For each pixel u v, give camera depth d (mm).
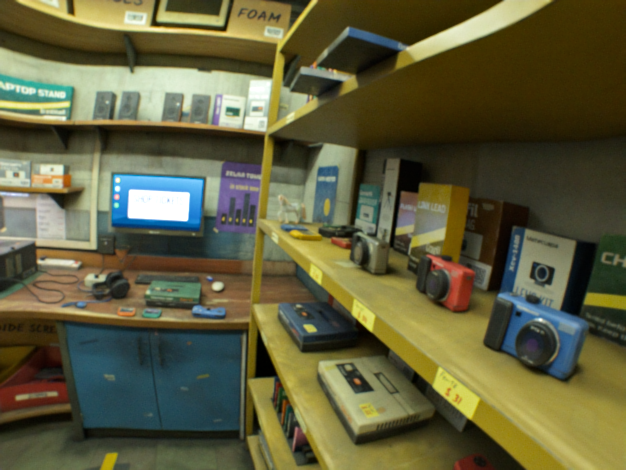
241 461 1313
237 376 1393
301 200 2032
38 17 1128
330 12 746
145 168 1695
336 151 1571
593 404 206
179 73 1641
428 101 471
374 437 558
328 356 914
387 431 565
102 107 1348
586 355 284
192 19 1286
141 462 1162
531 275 440
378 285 519
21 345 1423
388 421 558
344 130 876
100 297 1249
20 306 1022
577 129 388
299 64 1747
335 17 774
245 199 1917
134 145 1647
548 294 404
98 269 1652
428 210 577
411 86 416
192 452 1306
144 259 1767
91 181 1596
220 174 1845
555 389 221
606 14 180
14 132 1380
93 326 1140
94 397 1184
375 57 392
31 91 1331
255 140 1870
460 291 411
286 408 983
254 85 1644
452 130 642
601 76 244
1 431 1219
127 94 1380
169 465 1185
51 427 1242
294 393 718
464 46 251
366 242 607
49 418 1286
